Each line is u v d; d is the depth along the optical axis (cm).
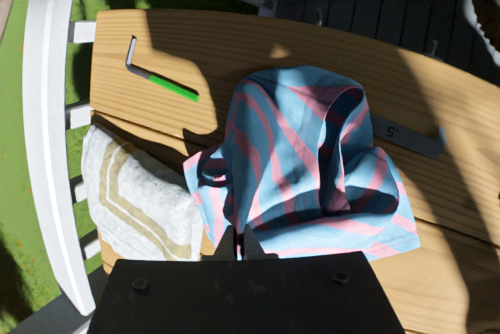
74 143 177.2
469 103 17.6
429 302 23.4
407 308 24.6
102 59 30.9
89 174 33.3
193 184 27.0
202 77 26.3
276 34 22.4
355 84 19.1
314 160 20.8
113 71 30.7
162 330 8.4
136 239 33.0
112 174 31.0
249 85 22.4
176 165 30.7
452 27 76.8
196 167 27.1
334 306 9.3
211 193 25.1
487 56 73.0
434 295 23.0
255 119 19.7
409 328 25.1
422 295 23.6
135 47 28.4
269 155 20.1
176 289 10.3
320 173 23.8
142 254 34.0
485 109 17.0
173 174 28.6
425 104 19.3
